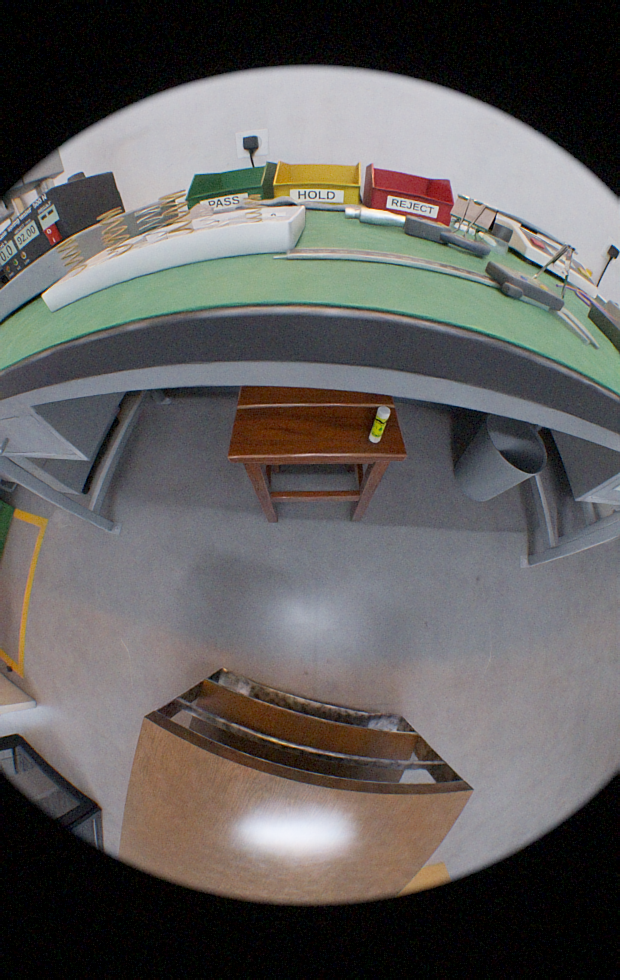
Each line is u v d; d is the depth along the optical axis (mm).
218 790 210
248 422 497
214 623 724
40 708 455
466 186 288
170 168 277
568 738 394
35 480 481
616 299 333
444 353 93
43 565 759
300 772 255
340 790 218
